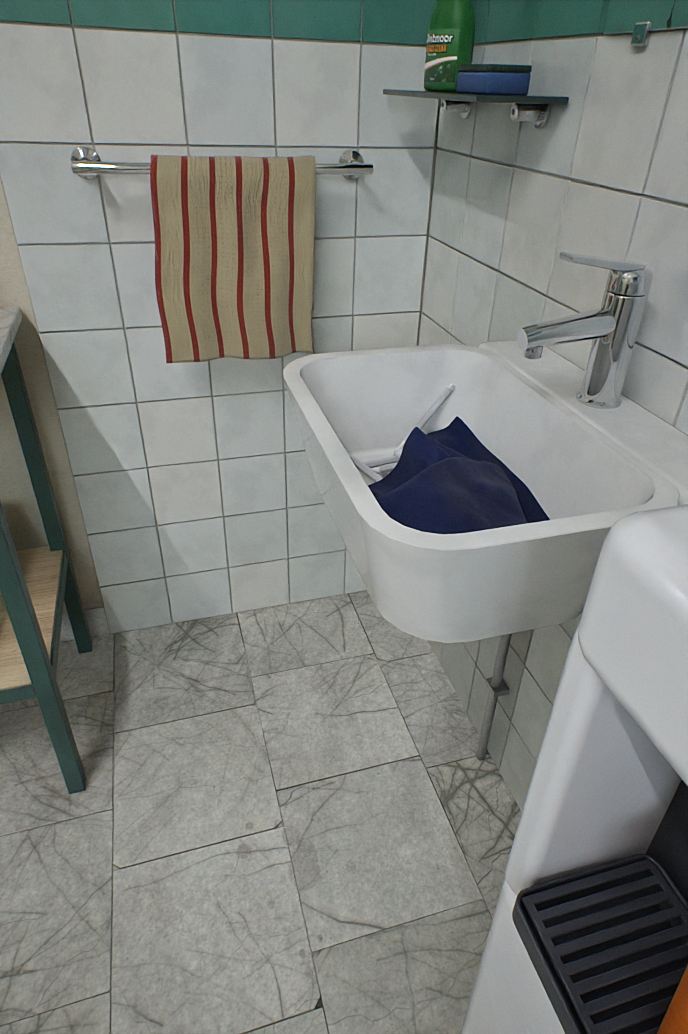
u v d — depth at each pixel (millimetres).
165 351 1283
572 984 419
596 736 393
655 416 752
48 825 1207
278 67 1089
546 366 878
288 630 1646
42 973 1012
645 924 450
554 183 896
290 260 1176
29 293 1163
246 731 1389
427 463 794
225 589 1642
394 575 582
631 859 489
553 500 767
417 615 616
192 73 1061
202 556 1568
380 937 1065
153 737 1370
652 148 723
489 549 539
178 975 1013
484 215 1085
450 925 1083
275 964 1029
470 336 1190
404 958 1041
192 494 1470
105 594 1548
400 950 1050
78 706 1432
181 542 1530
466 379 936
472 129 1087
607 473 690
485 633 643
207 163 1063
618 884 494
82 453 1346
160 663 1543
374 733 1394
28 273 1146
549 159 901
